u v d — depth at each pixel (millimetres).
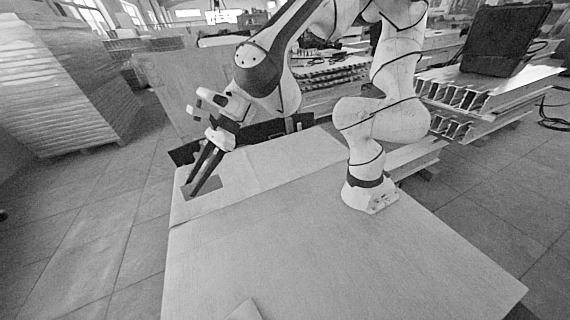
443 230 577
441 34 3996
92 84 2174
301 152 967
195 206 726
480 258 505
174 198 761
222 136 406
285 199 724
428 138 1565
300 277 501
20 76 1717
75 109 2021
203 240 608
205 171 413
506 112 1699
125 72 4435
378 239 570
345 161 885
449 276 477
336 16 358
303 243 577
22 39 1608
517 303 439
